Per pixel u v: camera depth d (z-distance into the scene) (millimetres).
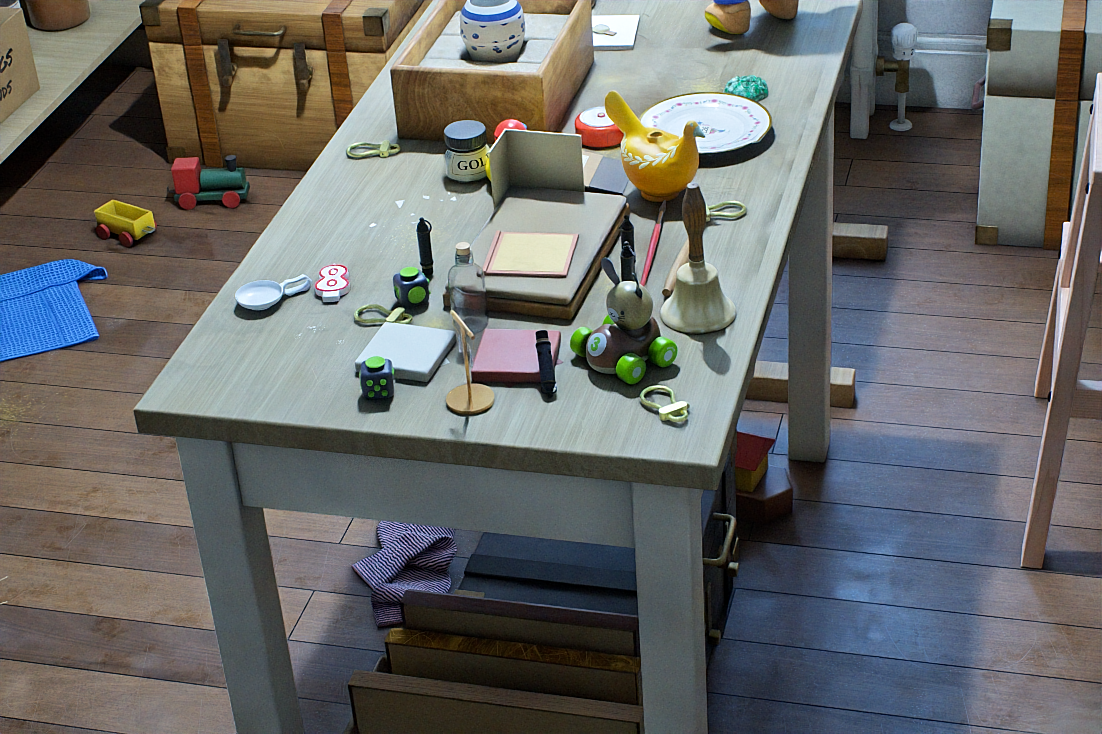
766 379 3364
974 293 3631
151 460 3365
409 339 2141
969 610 2913
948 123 4193
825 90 2605
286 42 4039
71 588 3093
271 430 2058
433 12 2651
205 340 2194
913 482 3176
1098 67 3524
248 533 2206
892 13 4188
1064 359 2823
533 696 2371
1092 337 3487
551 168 2361
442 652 2458
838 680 2809
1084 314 2786
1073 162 3636
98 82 4645
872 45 4106
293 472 2136
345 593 3039
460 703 2381
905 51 4081
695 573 2086
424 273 2276
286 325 2208
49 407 3520
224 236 3993
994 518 3087
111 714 2849
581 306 2201
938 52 4193
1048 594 2931
